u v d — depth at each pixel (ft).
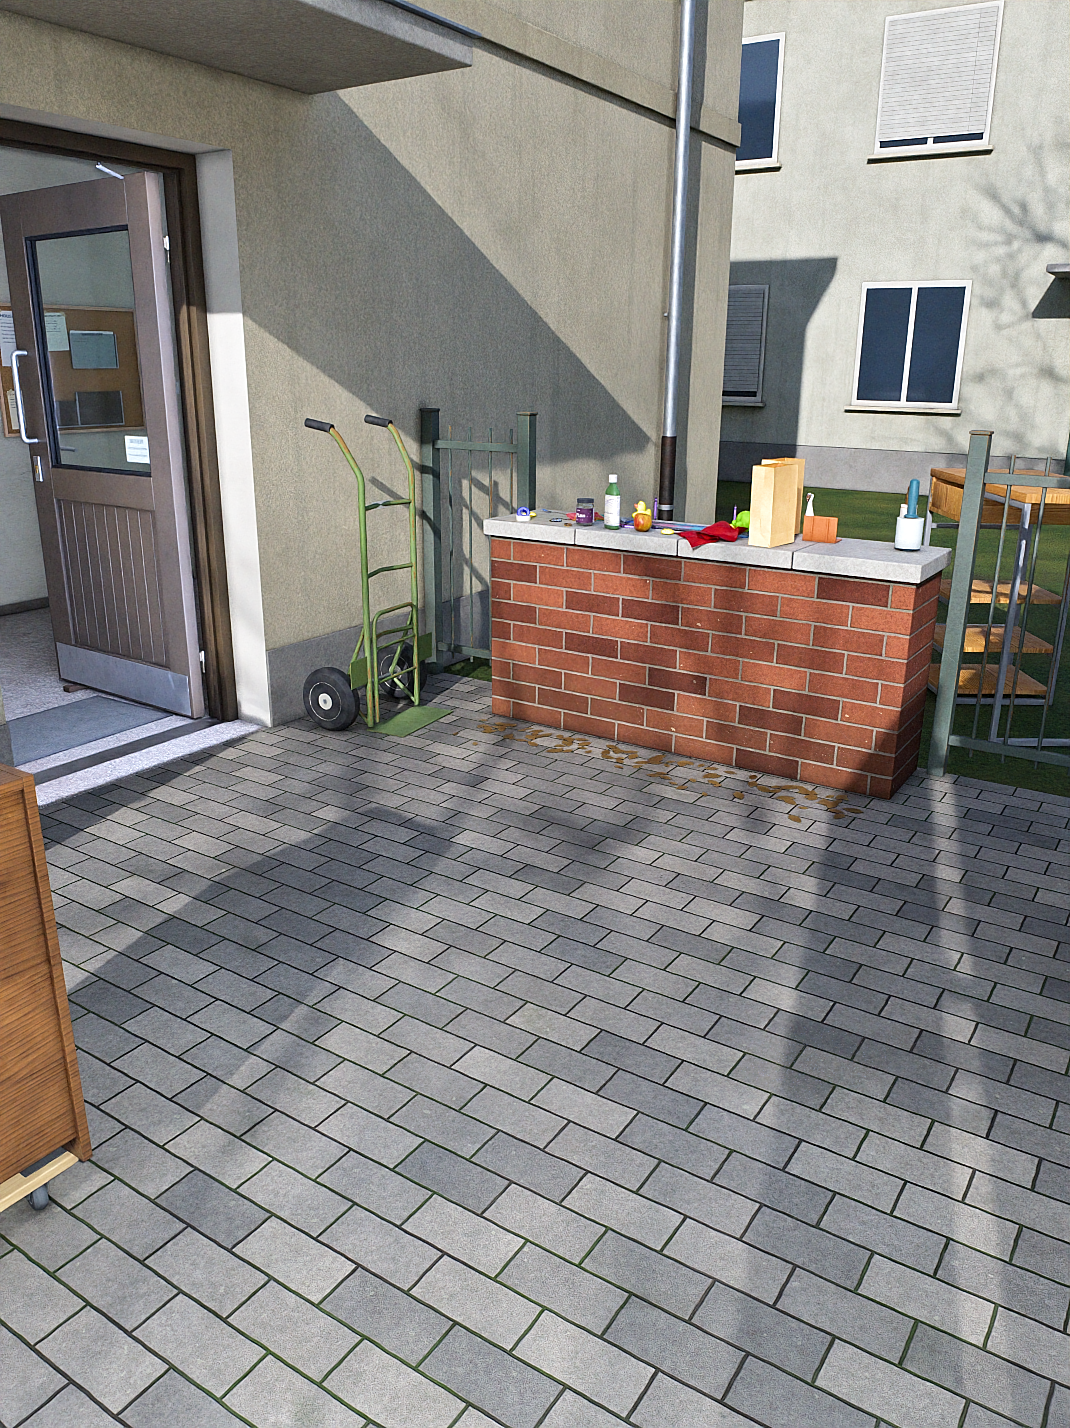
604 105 18.080
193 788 12.144
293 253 13.048
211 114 11.702
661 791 12.204
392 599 15.822
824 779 12.377
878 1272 5.693
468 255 15.826
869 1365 5.148
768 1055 7.522
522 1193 6.236
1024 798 12.098
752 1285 5.610
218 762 12.943
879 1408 4.927
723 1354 5.207
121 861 10.343
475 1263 5.738
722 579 12.429
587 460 19.730
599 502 20.376
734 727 12.845
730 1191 6.264
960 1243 5.885
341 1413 4.885
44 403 14.647
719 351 23.573
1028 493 12.797
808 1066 7.405
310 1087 7.137
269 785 12.256
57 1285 5.546
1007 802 11.981
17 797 5.169
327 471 14.225
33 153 19.165
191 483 13.577
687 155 20.067
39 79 10.040
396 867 10.293
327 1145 6.604
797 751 12.473
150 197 12.410
